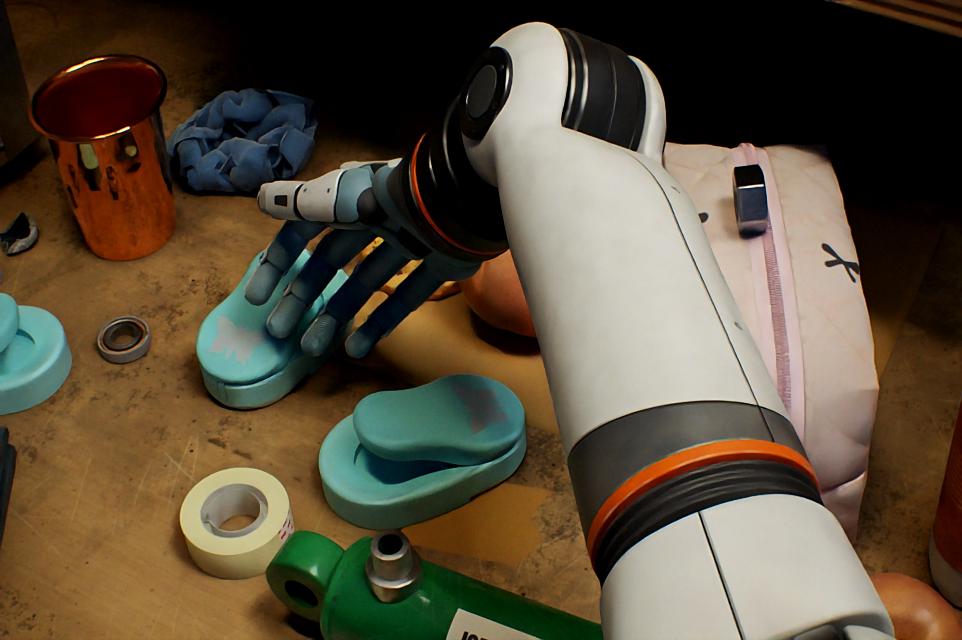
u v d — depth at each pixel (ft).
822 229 2.396
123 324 2.952
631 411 1.619
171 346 2.937
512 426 2.613
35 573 2.570
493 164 2.003
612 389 1.651
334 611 2.280
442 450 2.579
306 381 2.850
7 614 2.511
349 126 3.383
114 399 2.848
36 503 2.680
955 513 2.278
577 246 1.793
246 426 2.781
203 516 2.580
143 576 2.555
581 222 1.809
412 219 2.234
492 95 2.000
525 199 1.890
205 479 2.613
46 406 2.845
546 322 1.796
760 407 1.617
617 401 1.638
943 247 2.996
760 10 3.295
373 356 2.884
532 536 2.567
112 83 3.078
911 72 3.029
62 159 2.952
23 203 3.275
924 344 2.815
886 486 2.589
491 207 2.147
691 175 2.532
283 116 3.264
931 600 2.121
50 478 2.719
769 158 2.559
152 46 3.663
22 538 2.625
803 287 2.316
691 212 1.864
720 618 1.449
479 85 2.036
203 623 2.481
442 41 3.591
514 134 1.950
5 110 3.209
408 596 2.247
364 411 2.578
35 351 2.877
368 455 2.669
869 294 2.916
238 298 2.835
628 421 1.614
